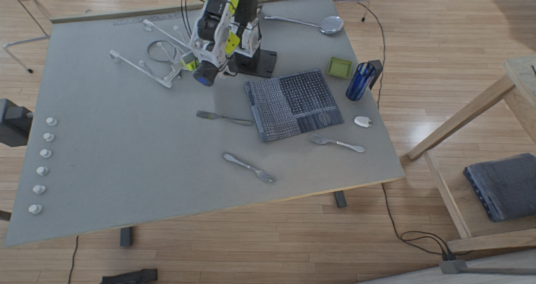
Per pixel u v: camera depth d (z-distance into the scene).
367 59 2.258
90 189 0.835
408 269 1.580
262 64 1.044
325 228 1.672
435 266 1.590
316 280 1.547
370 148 0.912
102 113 0.951
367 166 0.884
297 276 1.554
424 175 1.830
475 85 2.163
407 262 1.596
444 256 1.250
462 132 1.978
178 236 1.636
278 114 0.955
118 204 0.817
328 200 1.747
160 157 0.884
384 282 1.342
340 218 1.699
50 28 2.342
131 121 0.939
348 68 1.046
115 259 1.574
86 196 0.825
